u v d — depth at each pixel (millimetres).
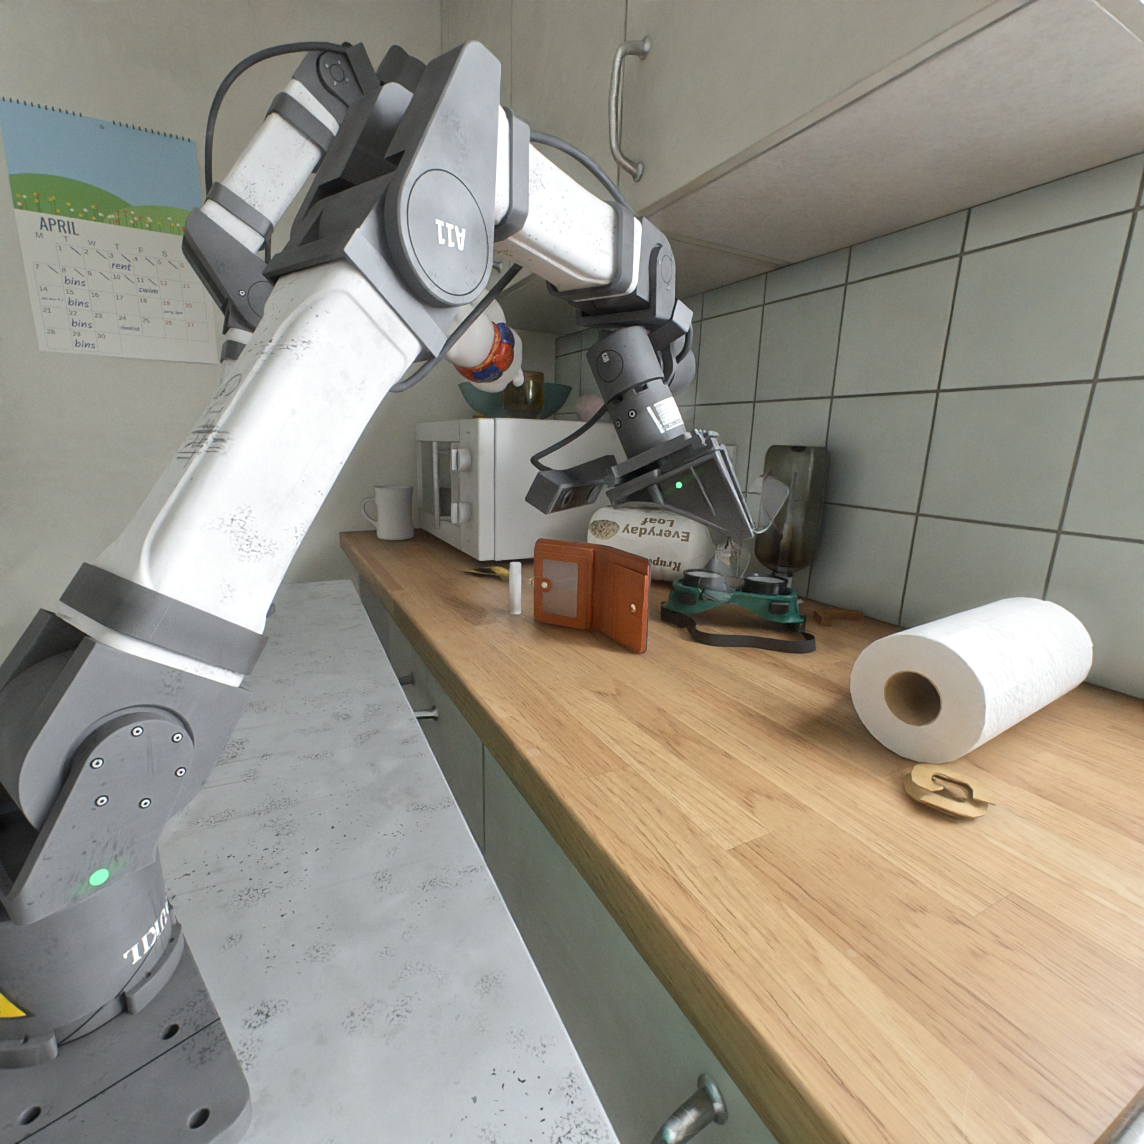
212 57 1112
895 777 415
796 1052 223
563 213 372
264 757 419
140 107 1080
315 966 254
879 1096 209
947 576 710
